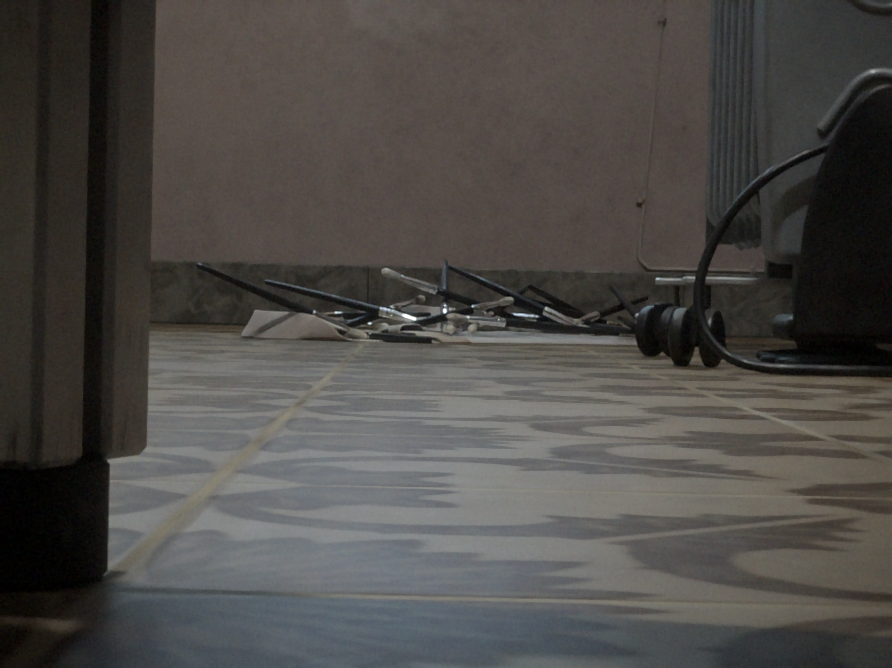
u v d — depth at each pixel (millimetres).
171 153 2795
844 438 802
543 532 464
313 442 716
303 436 743
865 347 1781
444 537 450
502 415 898
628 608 354
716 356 1566
